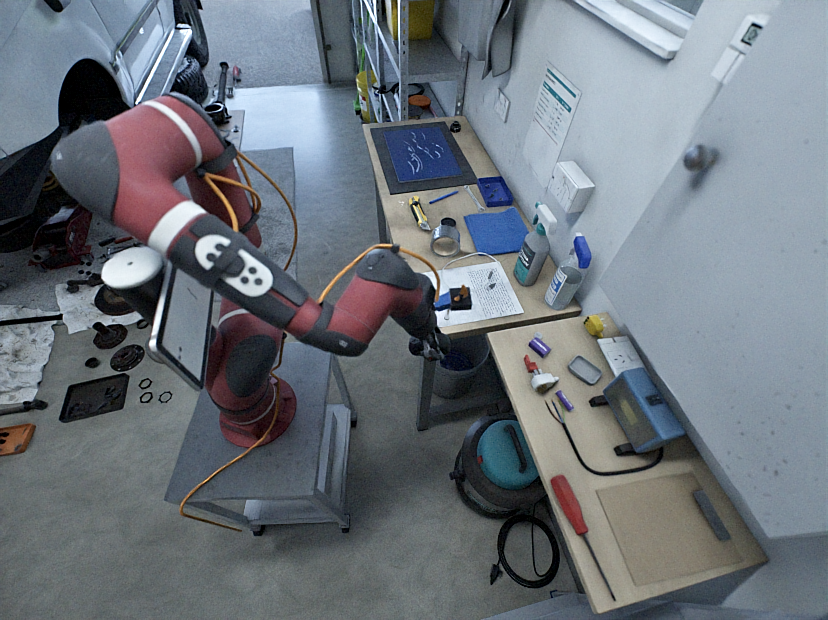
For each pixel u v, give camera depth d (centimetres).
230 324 76.7
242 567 141.2
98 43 214.1
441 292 110.0
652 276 60.5
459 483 151.1
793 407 43.1
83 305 209.6
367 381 189.1
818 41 35.7
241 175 293.4
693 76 64.3
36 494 154.5
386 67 243.1
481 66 149.7
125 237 244.2
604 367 87.1
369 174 299.1
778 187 41.0
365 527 150.1
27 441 166.0
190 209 50.8
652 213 58.5
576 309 107.4
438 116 204.5
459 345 189.4
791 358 42.4
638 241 62.2
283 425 101.0
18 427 170.0
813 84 36.6
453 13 170.5
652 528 67.0
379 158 152.1
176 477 93.4
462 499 157.2
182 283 65.4
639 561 64.0
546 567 143.5
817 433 41.1
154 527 148.4
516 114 127.8
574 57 93.8
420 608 135.1
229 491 91.8
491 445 125.9
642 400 69.1
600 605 60.4
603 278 72.6
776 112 40.0
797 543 59.9
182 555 143.0
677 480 72.1
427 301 70.8
